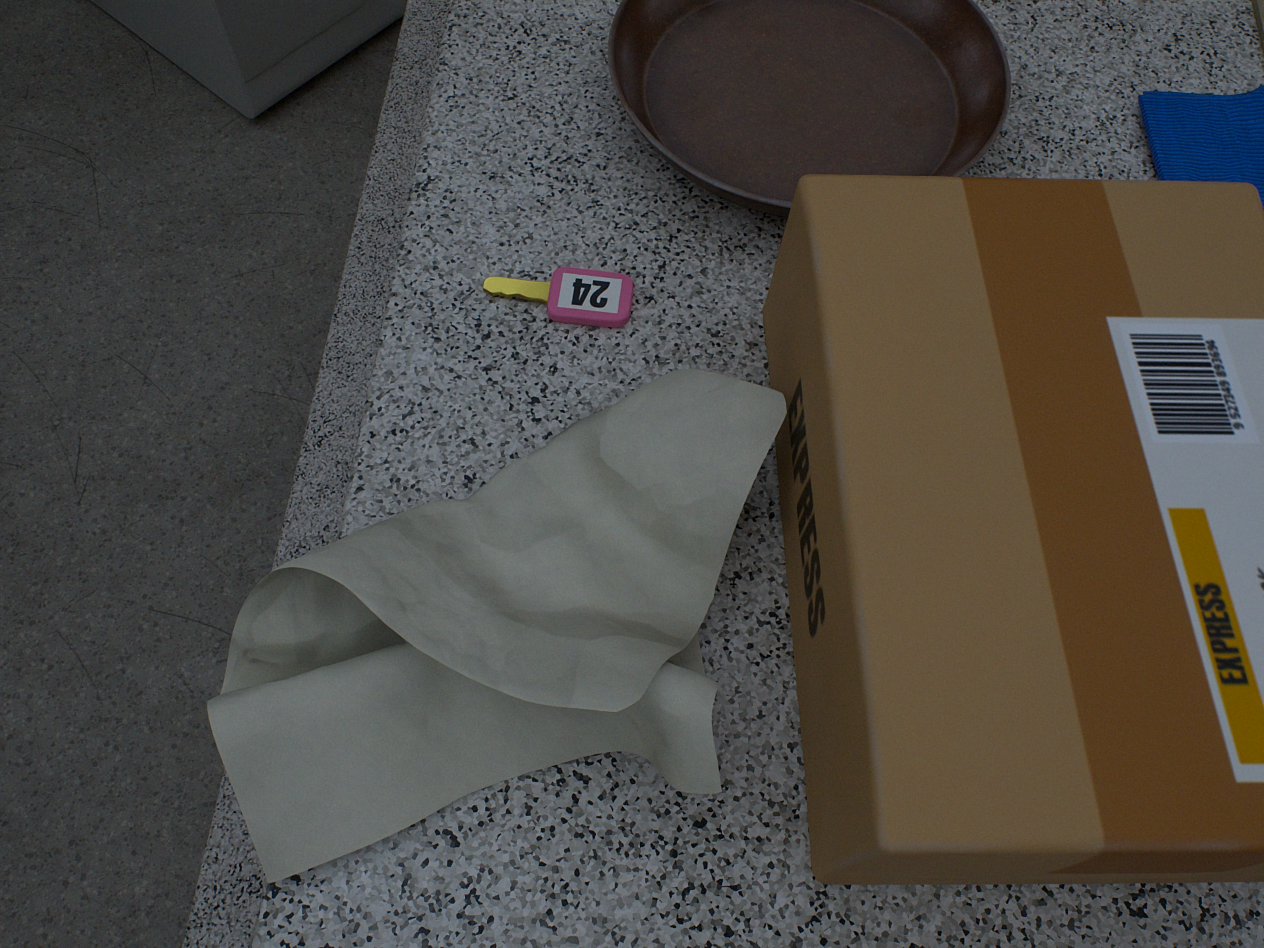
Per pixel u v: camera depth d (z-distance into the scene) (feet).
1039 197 1.099
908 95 1.508
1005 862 0.830
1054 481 0.937
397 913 0.986
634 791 1.047
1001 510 0.921
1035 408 0.973
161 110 5.515
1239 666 0.861
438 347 1.291
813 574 1.011
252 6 4.894
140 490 4.464
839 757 0.913
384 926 0.980
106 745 3.955
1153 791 0.810
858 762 0.851
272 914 0.981
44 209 5.169
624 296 1.317
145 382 4.719
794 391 1.116
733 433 1.114
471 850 1.015
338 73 5.695
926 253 1.057
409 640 0.946
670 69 1.514
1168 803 0.806
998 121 1.386
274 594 1.017
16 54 5.670
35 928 3.650
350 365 2.559
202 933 1.951
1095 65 1.579
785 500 1.171
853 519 0.914
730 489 1.098
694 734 0.935
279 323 4.900
